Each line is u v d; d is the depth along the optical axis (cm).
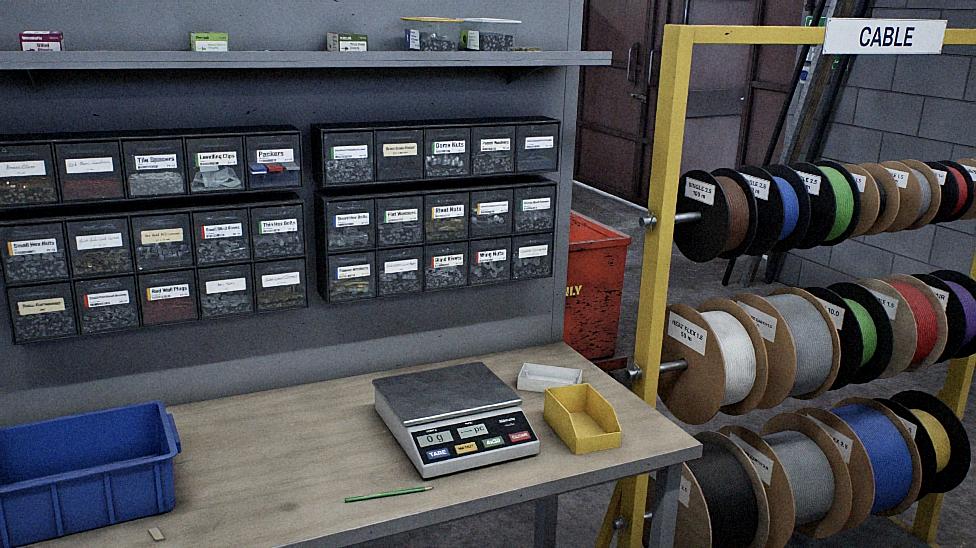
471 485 160.0
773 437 245.7
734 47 716.3
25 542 139.0
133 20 161.0
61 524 139.9
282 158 171.7
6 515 135.9
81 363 176.4
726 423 374.4
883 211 222.6
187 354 185.5
